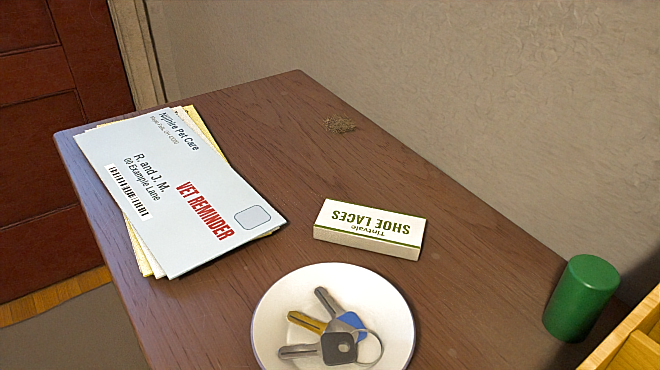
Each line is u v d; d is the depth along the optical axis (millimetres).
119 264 384
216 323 343
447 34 429
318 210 440
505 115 406
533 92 376
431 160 507
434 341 337
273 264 388
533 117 384
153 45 1156
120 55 1145
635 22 298
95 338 1232
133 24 1090
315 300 350
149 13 1111
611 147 339
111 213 430
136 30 1100
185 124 524
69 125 1157
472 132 444
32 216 1227
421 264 392
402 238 393
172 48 1177
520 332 344
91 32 1065
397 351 309
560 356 330
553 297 335
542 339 340
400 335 318
